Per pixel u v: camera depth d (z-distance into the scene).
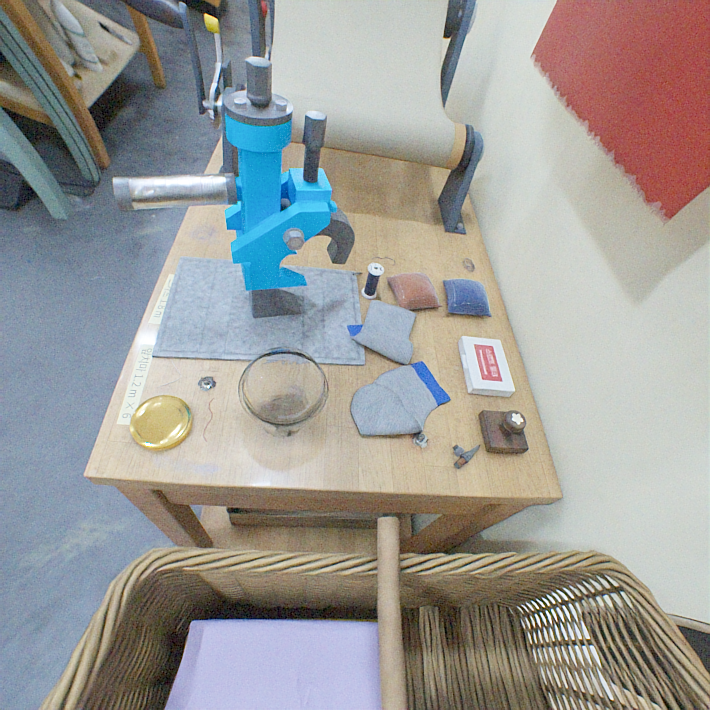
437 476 0.484
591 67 0.372
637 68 0.329
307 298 0.615
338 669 0.308
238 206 0.475
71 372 1.316
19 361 1.306
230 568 0.271
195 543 0.745
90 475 0.412
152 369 0.500
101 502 1.101
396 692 0.231
